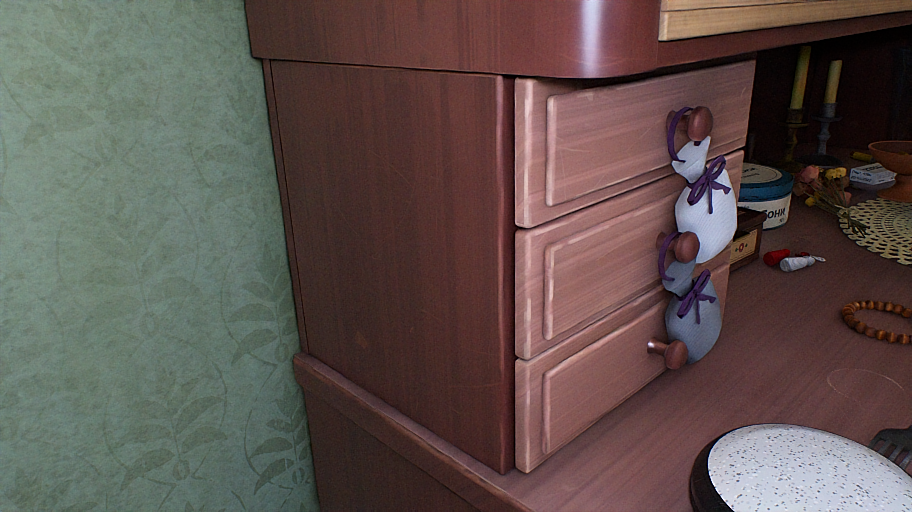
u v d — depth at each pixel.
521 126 0.360
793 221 0.926
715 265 0.578
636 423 0.501
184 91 0.520
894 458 0.440
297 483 0.701
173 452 0.590
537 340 0.412
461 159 0.390
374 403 0.538
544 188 0.379
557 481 0.444
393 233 0.462
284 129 0.532
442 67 0.369
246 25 0.542
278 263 0.619
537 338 0.411
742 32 0.392
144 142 0.509
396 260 0.469
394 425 0.514
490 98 0.360
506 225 0.385
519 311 0.402
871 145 1.019
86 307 0.508
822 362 0.573
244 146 0.567
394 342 0.501
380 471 0.568
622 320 0.483
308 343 0.610
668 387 0.545
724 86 0.493
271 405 0.653
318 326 0.586
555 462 0.462
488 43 0.339
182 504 0.609
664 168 0.472
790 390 0.535
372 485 0.587
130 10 0.480
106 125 0.487
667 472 0.448
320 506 0.689
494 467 0.452
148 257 0.532
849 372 0.557
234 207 0.574
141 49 0.491
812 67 1.331
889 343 0.600
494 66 0.341
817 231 0.884
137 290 0.533
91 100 0.476
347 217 0.500
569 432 0.456
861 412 0.504
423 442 0.491
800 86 1.130
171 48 0.506
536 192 0.375
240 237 0.585
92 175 0.489
